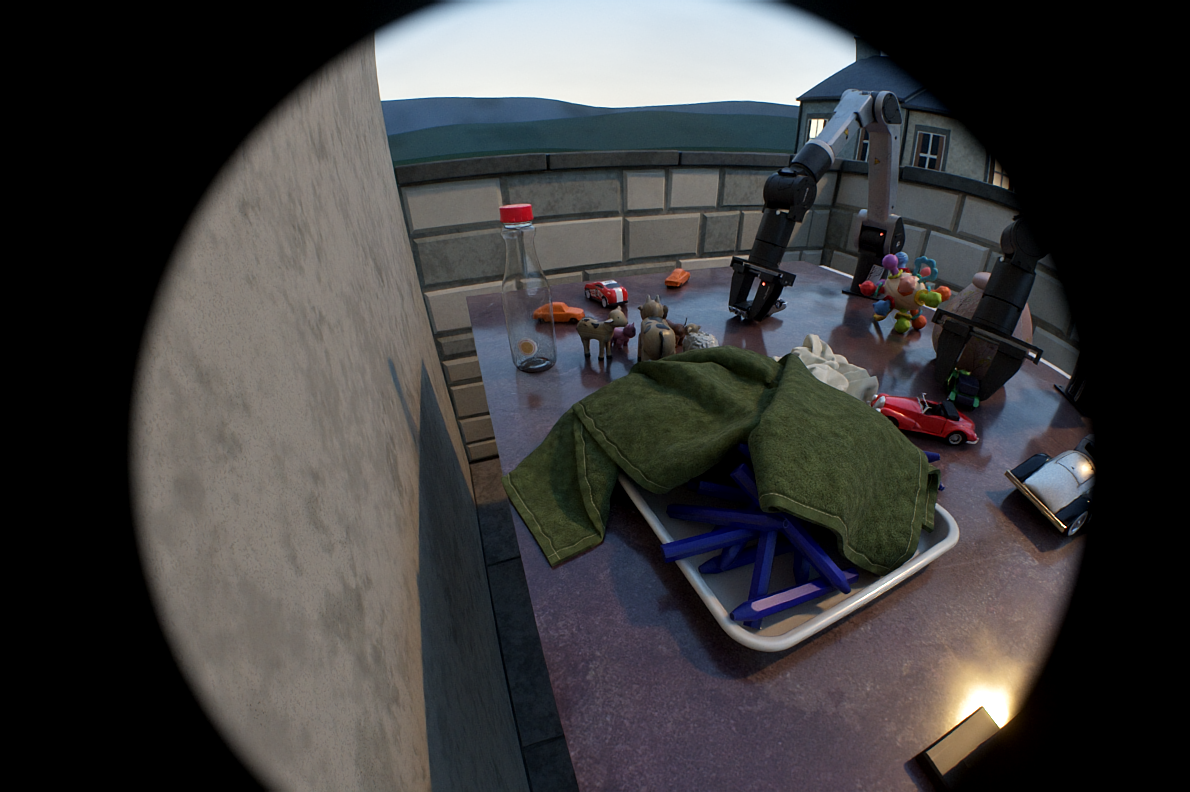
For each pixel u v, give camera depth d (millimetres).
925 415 449
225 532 155
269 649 163
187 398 145
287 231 282
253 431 196
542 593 318
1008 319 463
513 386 587
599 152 1323
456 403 1680
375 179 771
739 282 769
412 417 696
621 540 358
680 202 1531
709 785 213
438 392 1244
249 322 209
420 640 411
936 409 465
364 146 686
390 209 941
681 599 311
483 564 1365
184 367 145
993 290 469
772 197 674
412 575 450
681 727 239
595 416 409
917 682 249
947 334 531
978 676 245
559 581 326
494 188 1297
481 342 719
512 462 448
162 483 121
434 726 368
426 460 738
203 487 146
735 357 429
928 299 663
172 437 132
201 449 150
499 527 1549
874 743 222
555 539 355
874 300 885
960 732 209
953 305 578
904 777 204
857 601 272
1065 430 475
